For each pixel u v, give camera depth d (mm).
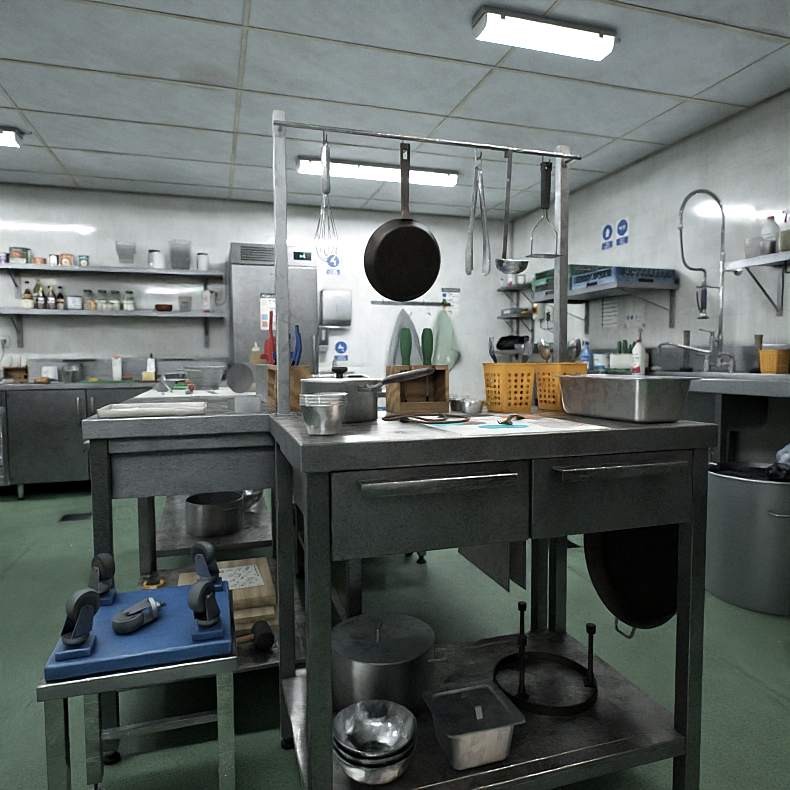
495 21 2417
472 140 3887
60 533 3488
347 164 4257
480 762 1175
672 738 1269
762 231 3227
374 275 1468
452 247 5939
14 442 4245
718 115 3511
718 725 1626
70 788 1082
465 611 2372
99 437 1420
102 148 3992
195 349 5250
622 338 4524
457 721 1181
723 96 3257
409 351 1536
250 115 3471
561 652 1645
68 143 3898
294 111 3419
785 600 2309
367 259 1468
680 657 1283
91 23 2519
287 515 1497
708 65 2911
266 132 3730
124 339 5070
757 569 2340
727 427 2941
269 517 2900
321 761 1022
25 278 4819
